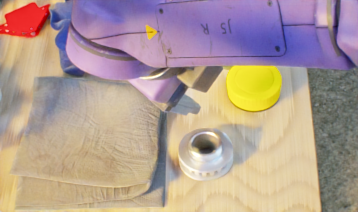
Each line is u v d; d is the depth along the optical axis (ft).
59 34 3.151
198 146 2.810
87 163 2.791
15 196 2.750
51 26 3.221
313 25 1.519
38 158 2.812
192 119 2.930
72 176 2.751
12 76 3.154
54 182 2.747
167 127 2.913
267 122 2.894
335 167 5.545
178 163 2.798
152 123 2.860
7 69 3.184
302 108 2.926
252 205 2.655
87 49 1.922
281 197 2.667
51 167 2.785
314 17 1.510
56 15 3.266
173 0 1.746
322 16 1.466
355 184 5.432
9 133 2.951
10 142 2.920
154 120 2.870
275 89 2.886
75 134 2.891
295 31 1.554
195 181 2.740
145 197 2.691
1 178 2.809
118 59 1.920
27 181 2.759
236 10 1.634
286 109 2.929
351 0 1.422
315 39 1.527
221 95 3.000
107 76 1.951
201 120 2.924
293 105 2.939
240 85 2.908
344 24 1.429
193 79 2.234
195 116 2.939
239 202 2.667
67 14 3.262
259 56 1.640
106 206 2.675
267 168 2.754
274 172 2.740
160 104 2.427
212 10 1.678
